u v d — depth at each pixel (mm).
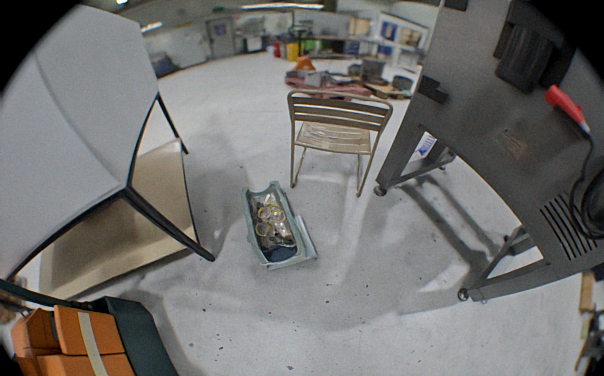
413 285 990
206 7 2756
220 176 1414
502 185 457
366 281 1011
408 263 1066
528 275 456
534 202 354
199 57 4580
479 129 443
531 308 778
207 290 955
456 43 289
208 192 1327
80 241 809
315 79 2041
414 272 1034
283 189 1347
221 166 1476
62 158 197
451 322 843
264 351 791
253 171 1441
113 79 306
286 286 993
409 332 837
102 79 243
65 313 269
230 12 3347
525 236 766
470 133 484
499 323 778
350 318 899
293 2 3657
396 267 1054
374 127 818
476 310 863
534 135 269
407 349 781
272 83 2672
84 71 151
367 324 878
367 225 1205
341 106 724
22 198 142
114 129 347
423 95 560
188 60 4470
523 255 1055
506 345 665
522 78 162
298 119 859
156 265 1007
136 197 449
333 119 821
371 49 5127
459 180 1490
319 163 1500
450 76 408
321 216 1234
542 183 306
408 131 813
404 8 3859
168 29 2941
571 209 197
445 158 1332
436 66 422
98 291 838
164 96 2797
